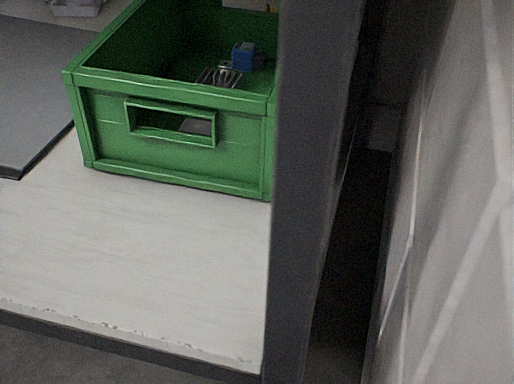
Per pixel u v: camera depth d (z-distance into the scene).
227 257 0.485
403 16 0.898
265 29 0.721
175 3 0.686
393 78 0.974
